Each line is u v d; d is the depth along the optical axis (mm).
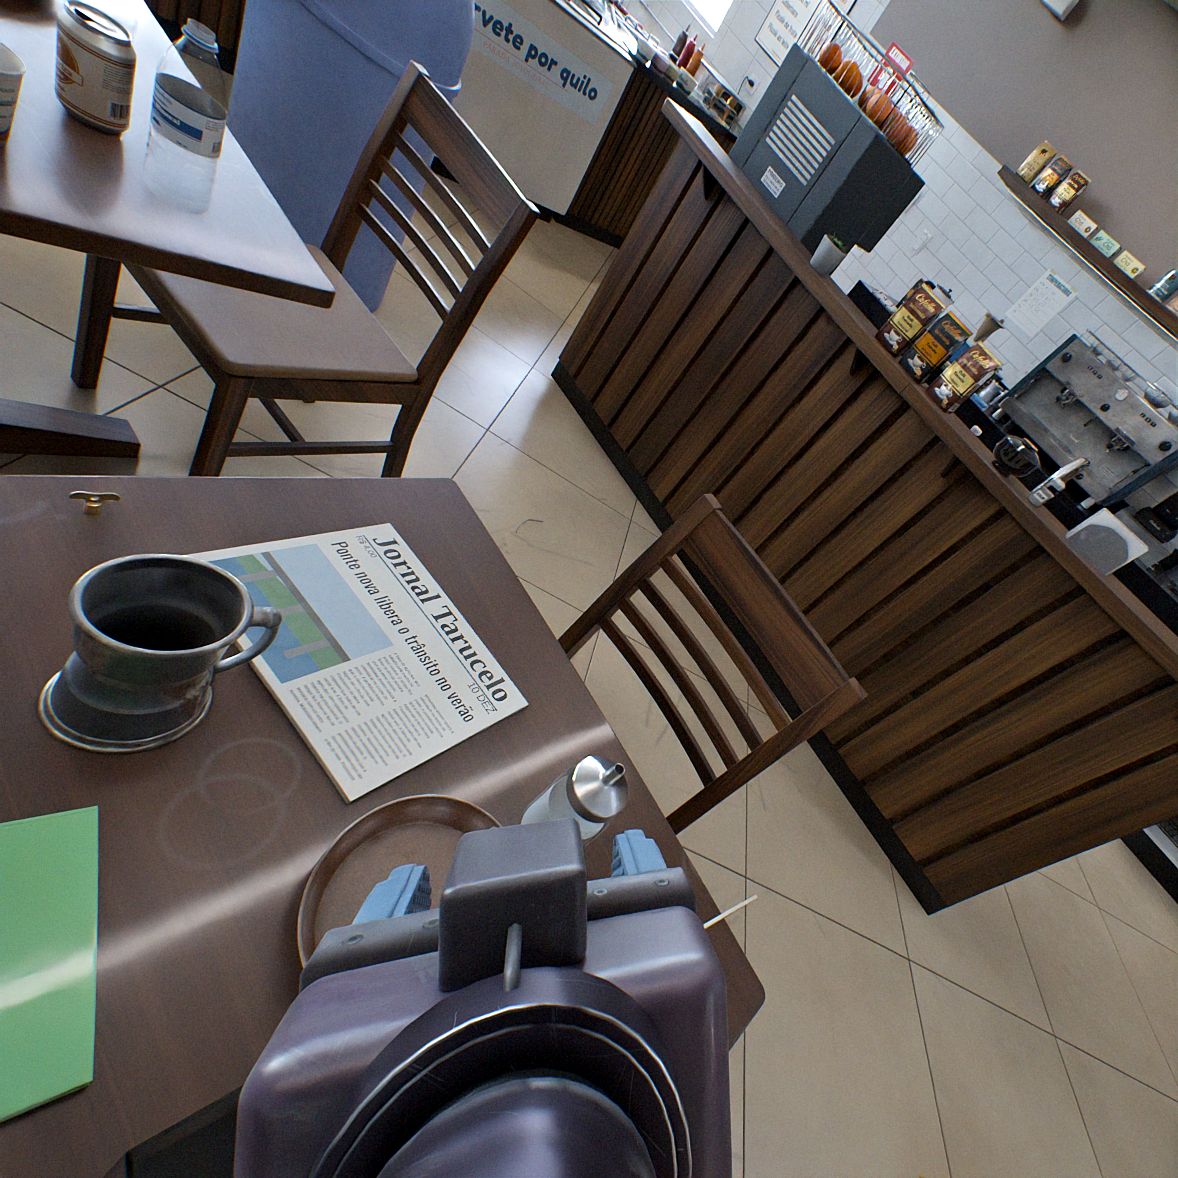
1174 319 3360
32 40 1036
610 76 3504
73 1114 444
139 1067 468
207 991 503
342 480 849
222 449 1393
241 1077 489
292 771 612
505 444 2383
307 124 1906
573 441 2673
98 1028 468
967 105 3953
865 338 1916
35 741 535
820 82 2133
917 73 4088
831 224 2248
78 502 659
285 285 1033
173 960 503
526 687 812
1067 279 3752
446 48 1894
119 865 517
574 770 650
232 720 611
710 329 2352
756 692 1074
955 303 4078
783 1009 1654
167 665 501
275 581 706
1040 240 3806
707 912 775
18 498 634
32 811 511
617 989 149
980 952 2233
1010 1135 1861
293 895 560
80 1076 446
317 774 622
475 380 2522
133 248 908
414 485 916
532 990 138
